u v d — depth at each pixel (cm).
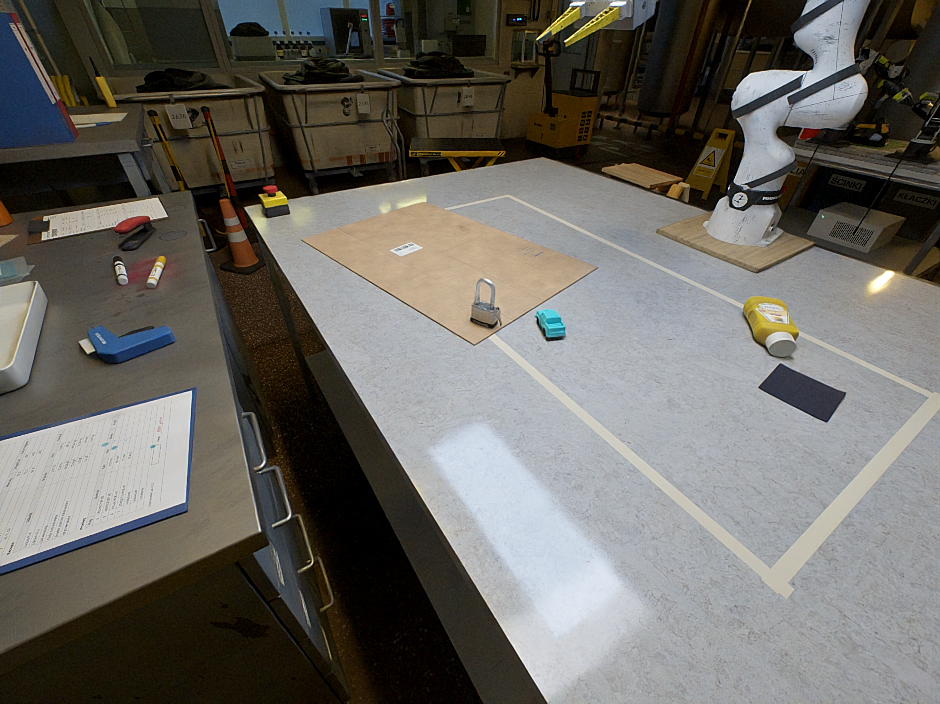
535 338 78.7
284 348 215.3
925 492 53.3
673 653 39.2
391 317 83.7
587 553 46.6
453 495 52.1
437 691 105.1
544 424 61.7
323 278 96.2
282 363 205.8
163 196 134.2
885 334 81.1
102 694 49.1
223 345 73.3
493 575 44.6
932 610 42.4
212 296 85.8
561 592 43.3
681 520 49.9
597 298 90.6
